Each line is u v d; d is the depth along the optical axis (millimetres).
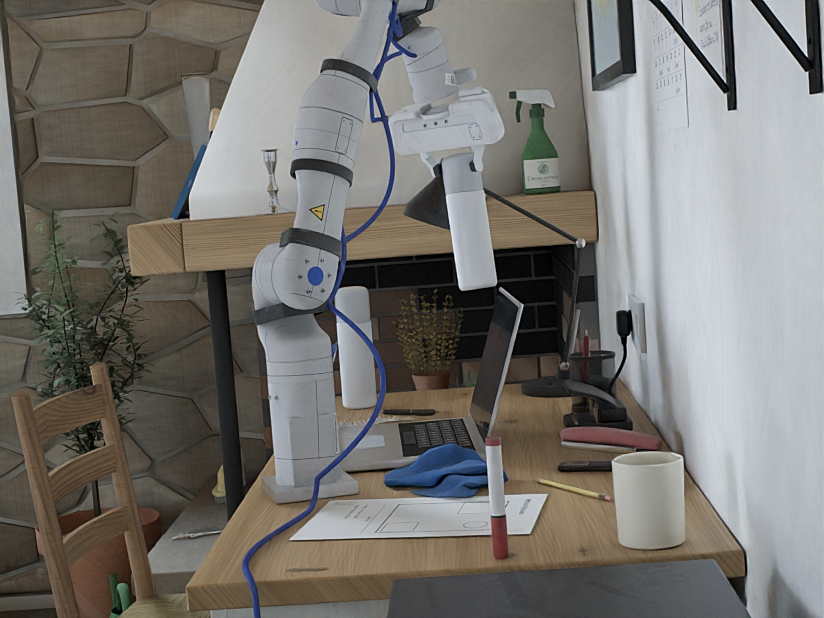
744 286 1547
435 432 2420
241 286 4309
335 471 2086
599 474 2092
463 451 2233
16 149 4324
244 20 4238
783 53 1285
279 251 2060
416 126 2517
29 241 4321
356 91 2080
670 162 2037
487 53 3434
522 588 1441
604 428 2118
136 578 2759
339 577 1669
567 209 3231
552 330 4232
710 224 1737
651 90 2185
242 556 1789
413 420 2657
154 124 4286
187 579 3295
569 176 3343
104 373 2735
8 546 4417
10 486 4397
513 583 1460
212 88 4262
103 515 2679
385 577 1666
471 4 3475
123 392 4139
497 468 1676
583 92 3383
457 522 1875
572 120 3373
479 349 4245
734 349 1634
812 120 1196
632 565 1491
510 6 3467
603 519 1834
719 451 1788
